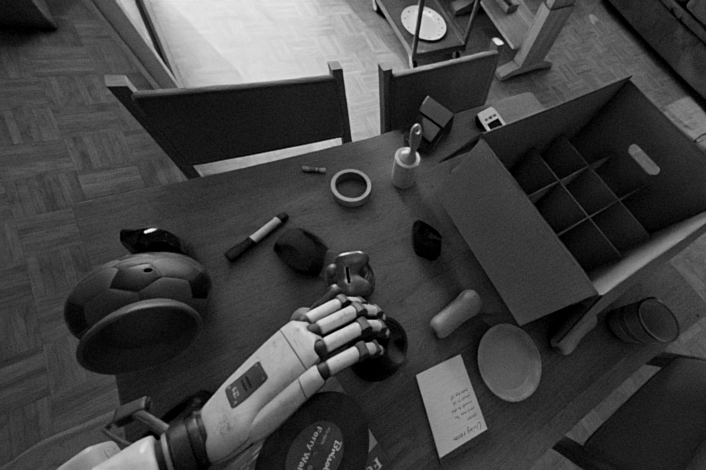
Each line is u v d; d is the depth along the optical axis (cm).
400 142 90.7
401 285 73.0
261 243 70.2
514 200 57.2
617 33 284.2
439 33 211.3
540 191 75.4
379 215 79.3
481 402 66.9
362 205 79.4
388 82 85.7
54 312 120.2
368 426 60.9
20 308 119.2
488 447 64.1
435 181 87.8
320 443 57.7
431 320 68.8
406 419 62.6
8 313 118.3
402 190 84.0
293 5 208.4
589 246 77.5
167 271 52.6
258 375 40.7
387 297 71.2
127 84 64.5
